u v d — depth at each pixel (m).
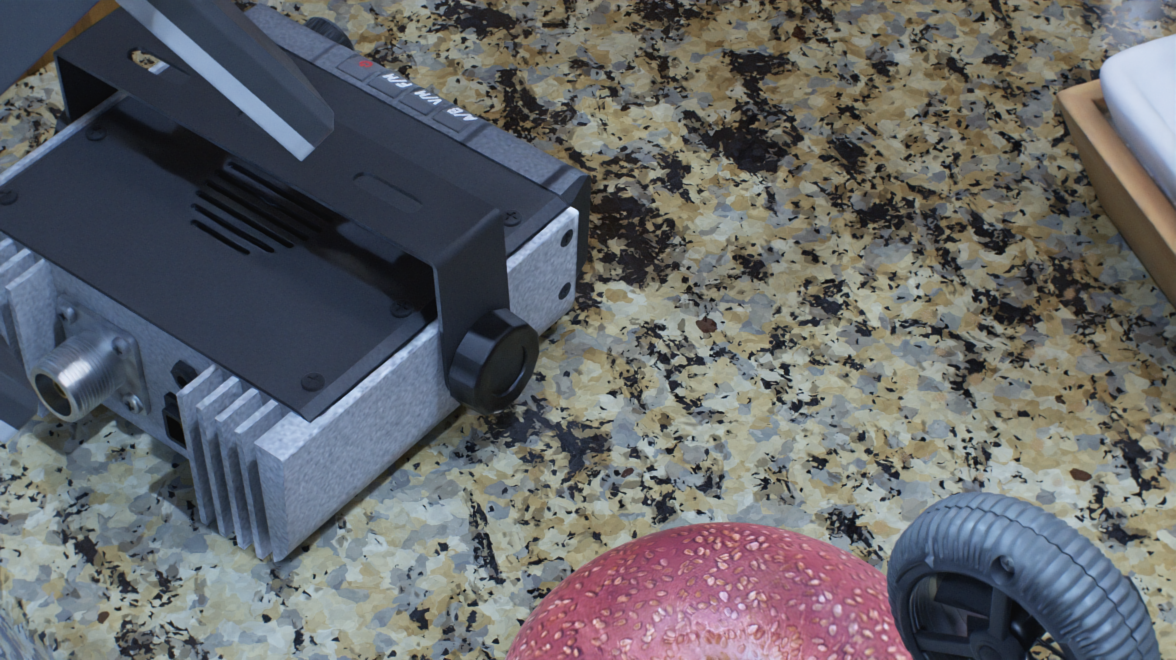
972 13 0.773
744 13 0.777
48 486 0.663
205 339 0.633
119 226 0.661
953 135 0.737
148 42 0.677
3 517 0.657
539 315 0.671
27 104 0.763
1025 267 0.701
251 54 0.424
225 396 0.624
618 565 0.605
